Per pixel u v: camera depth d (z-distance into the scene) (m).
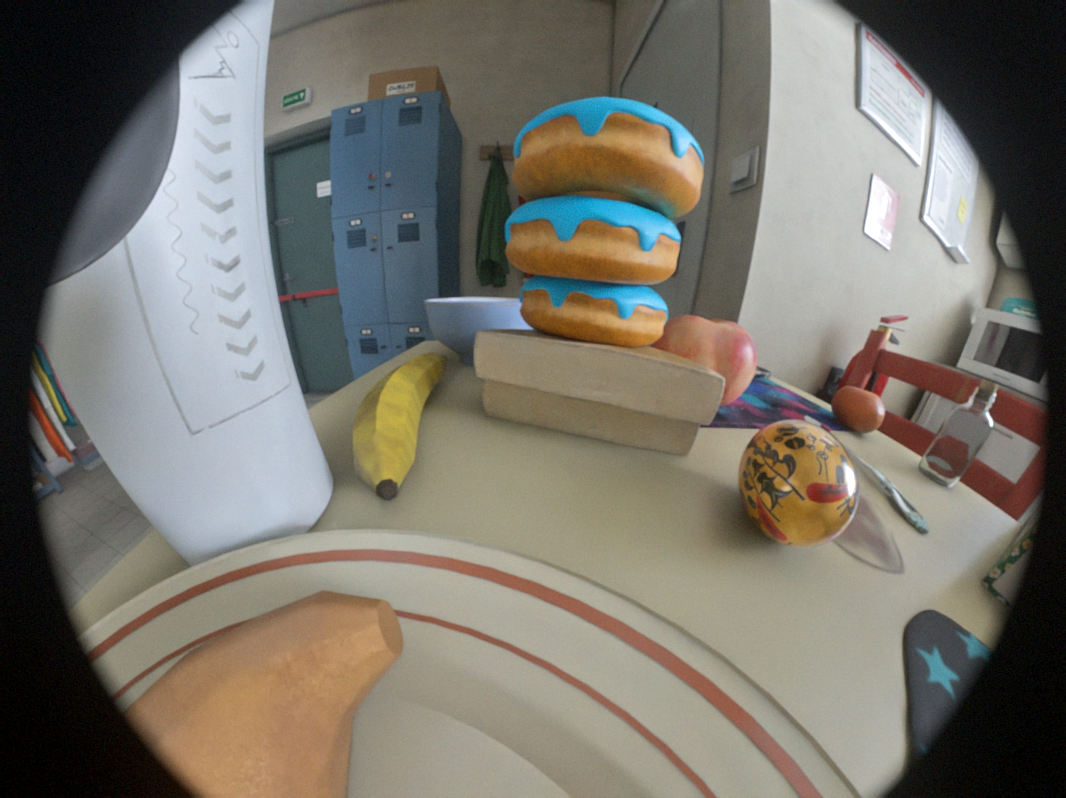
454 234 1.276
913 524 0.077
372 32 0.670
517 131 1.109
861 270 0.374
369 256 1.036
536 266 0.105
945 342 0.446
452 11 0.668
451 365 0.283
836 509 0.057
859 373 0.343
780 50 0.176
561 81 0.954
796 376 0.509
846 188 0.292
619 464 0.135
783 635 0.052
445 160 0.942
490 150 1.148
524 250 0.102
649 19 0.445
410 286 1.126
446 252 1.190
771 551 0.081
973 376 0.321
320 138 1.064
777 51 0.179
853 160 0.258
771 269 0.394
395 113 0.728
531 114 1.059
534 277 0.135
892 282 0.376
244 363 0.052
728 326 0.171
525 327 0.257
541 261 0.100
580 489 0.116
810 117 0.235
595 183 0.078
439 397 0.201
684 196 0.082
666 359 0.121
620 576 0.078
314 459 0.086
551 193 0.093
